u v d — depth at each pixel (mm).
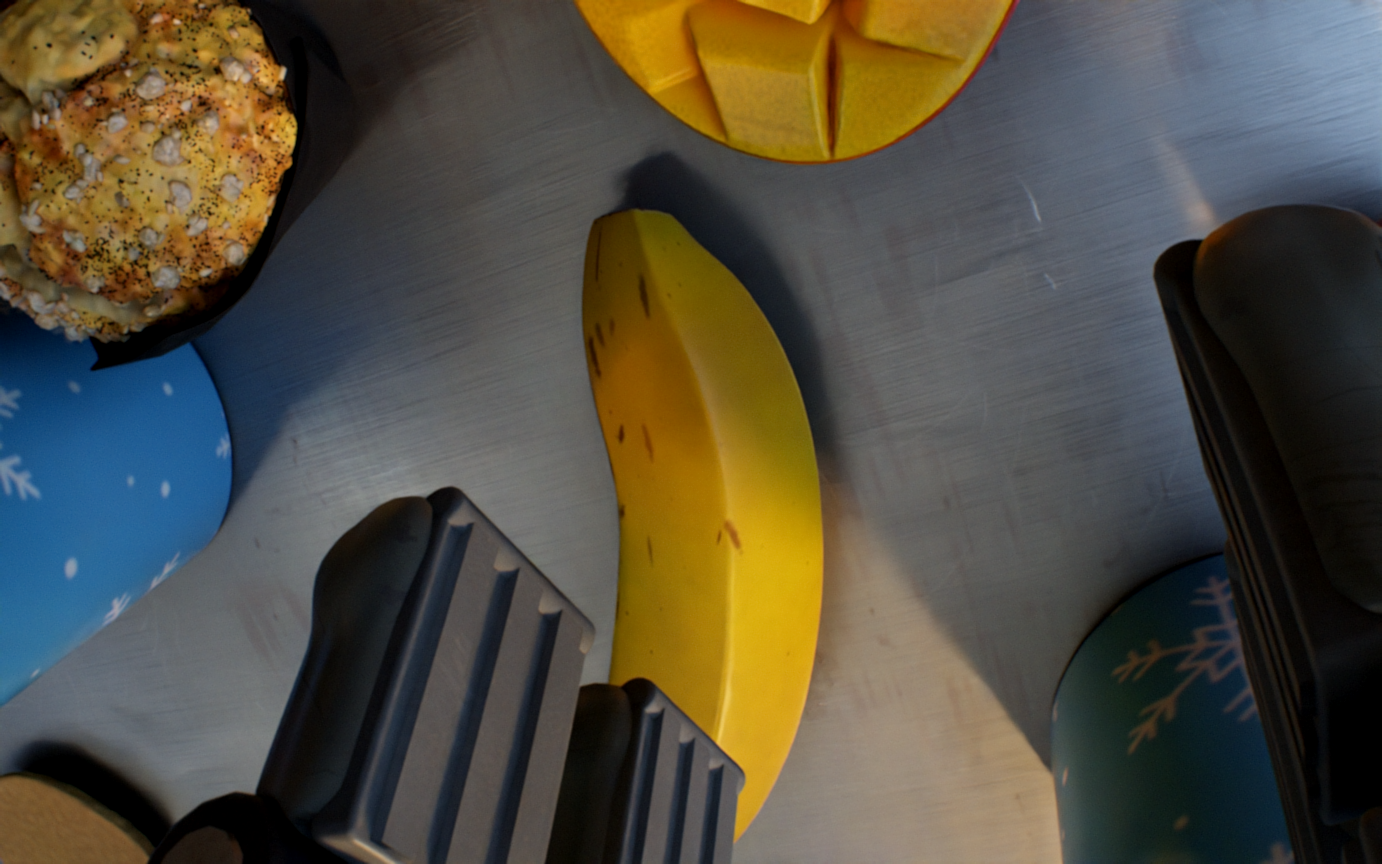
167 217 176
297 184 200
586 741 89
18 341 236
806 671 233
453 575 74
